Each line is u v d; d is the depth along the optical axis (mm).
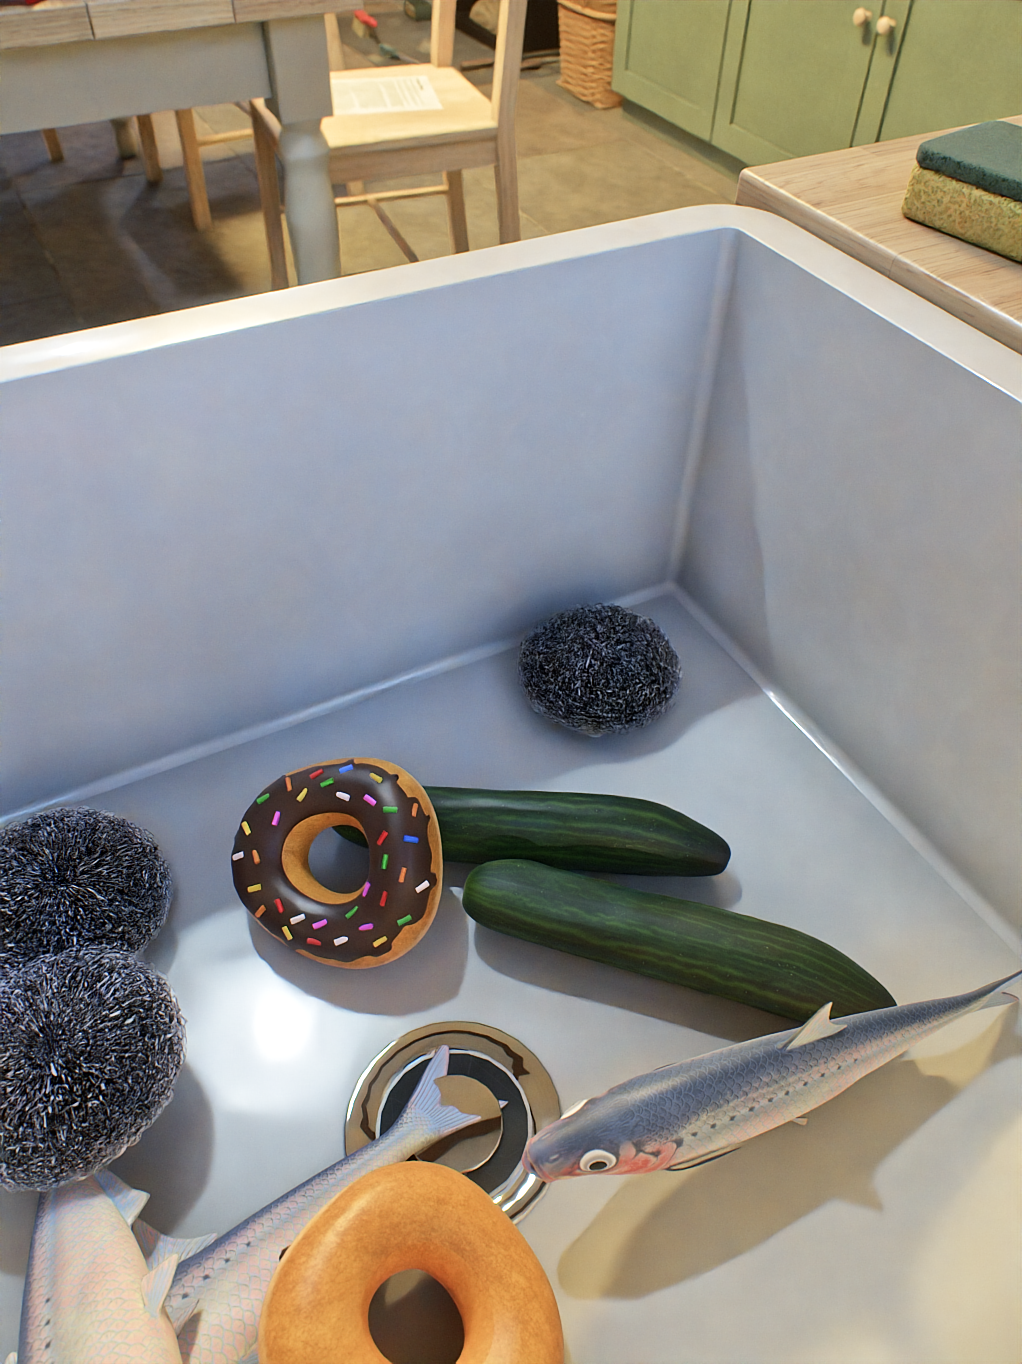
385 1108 434
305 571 528
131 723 537
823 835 536
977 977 481
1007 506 422
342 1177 402
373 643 583
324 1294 331
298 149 1586
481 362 498
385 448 503
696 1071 382
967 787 493
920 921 501
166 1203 407
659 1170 419
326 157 1616
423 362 483
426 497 534
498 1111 431
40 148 3071
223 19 1371
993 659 454
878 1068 450
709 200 2868
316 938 456
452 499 543
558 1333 353
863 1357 374
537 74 3632
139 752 552
